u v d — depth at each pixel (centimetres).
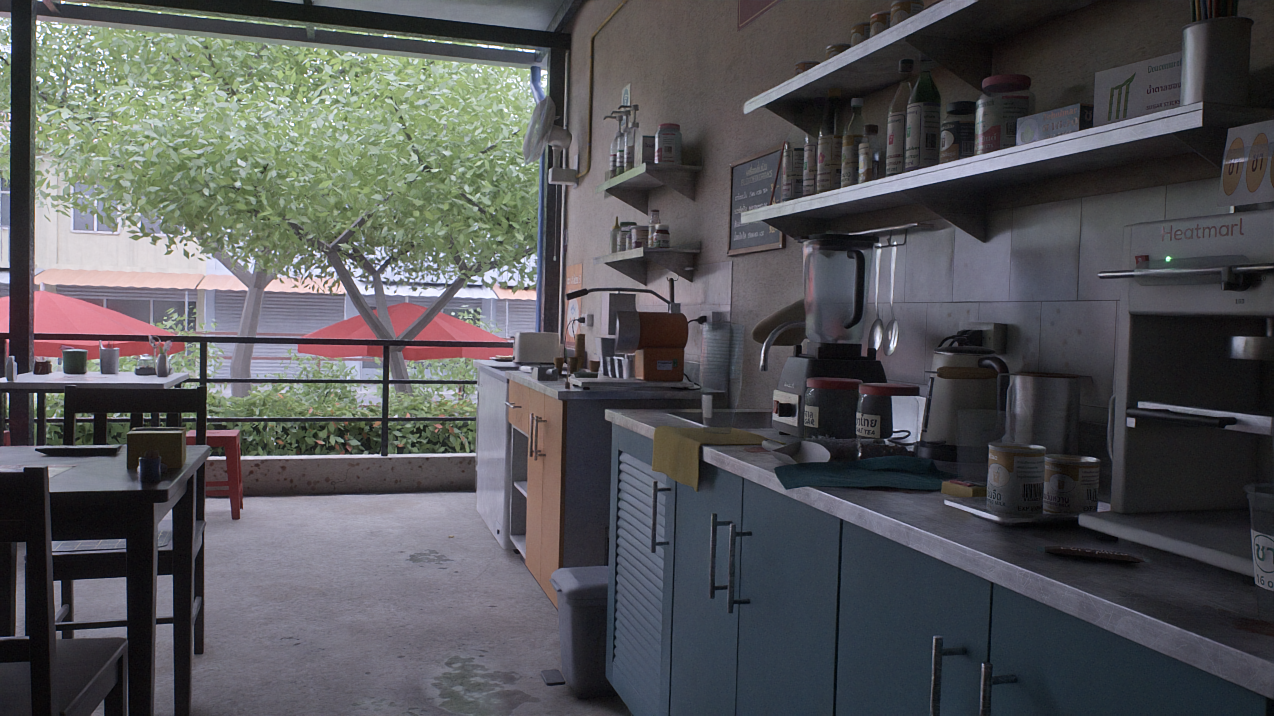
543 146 583.3
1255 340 111.1
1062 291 189.3
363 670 304.0
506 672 305.9
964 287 219.4
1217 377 125.6
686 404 348.9
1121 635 92.0
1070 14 188.8
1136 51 172.8
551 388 345.3
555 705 281.1
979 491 146.1
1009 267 204.6
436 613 363.8
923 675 126.5
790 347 305.2
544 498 363.1
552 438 351.0
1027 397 166.6
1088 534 123.7
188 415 676.0
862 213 264.0
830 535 151.2
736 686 186.1
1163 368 123.0
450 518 532.3
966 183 203.5
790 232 276.6
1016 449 128.2
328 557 441.2
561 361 425.8
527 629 348.3
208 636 330.9
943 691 122.2
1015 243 202.9
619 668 264.1
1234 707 82.3
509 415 441.6
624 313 348.8
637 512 252.3
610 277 512.3
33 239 537.7
